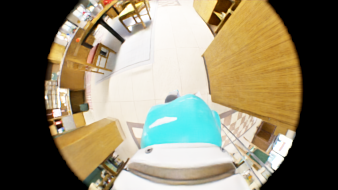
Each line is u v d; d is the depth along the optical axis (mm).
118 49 769
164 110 50
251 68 133
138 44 755
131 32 757
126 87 774
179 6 713
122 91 777
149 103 766
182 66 748
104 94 798
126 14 302
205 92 745
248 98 174
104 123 508
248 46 105
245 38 98
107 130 463
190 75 747
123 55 765
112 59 775
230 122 736
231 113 734
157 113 50
